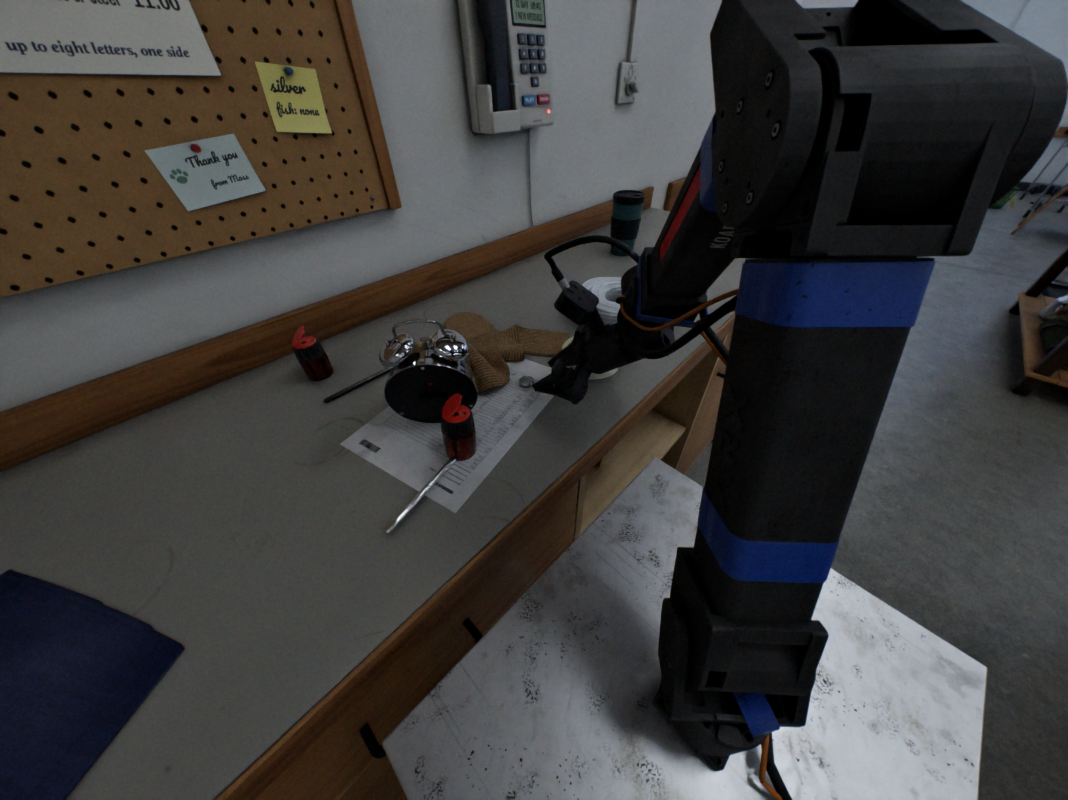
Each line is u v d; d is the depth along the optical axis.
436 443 0.502
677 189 1.435
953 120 0.115
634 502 0.417
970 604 1.146
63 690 0.301
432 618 0.365
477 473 0.463
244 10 0.449
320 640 0.328
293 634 0.332
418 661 0.422
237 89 0.474
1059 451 1.593
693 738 0.247
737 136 0.152
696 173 0.243
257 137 0.507
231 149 0.494
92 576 0.374
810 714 0.278
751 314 0.168
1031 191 4.775
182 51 0.427
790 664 0.200
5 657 0.319
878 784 0.250
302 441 0.509
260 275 0.598
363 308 0.733
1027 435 1.664
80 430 0.514
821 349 0.146
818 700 0.284
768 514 0.172
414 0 0.584
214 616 0.344
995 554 1.262
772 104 0.127
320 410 0.556
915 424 1.726
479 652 0.311
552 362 0.590
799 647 0.199
